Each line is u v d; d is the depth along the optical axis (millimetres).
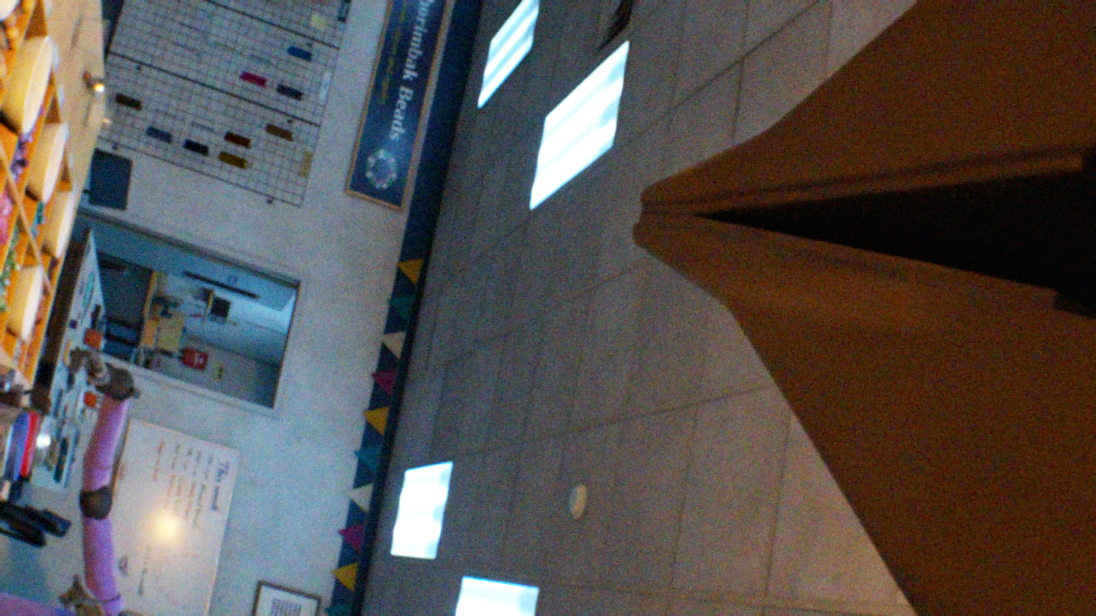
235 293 8999
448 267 7998
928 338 70
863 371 76
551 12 6987
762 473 3300
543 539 4906
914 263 74
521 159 6796
